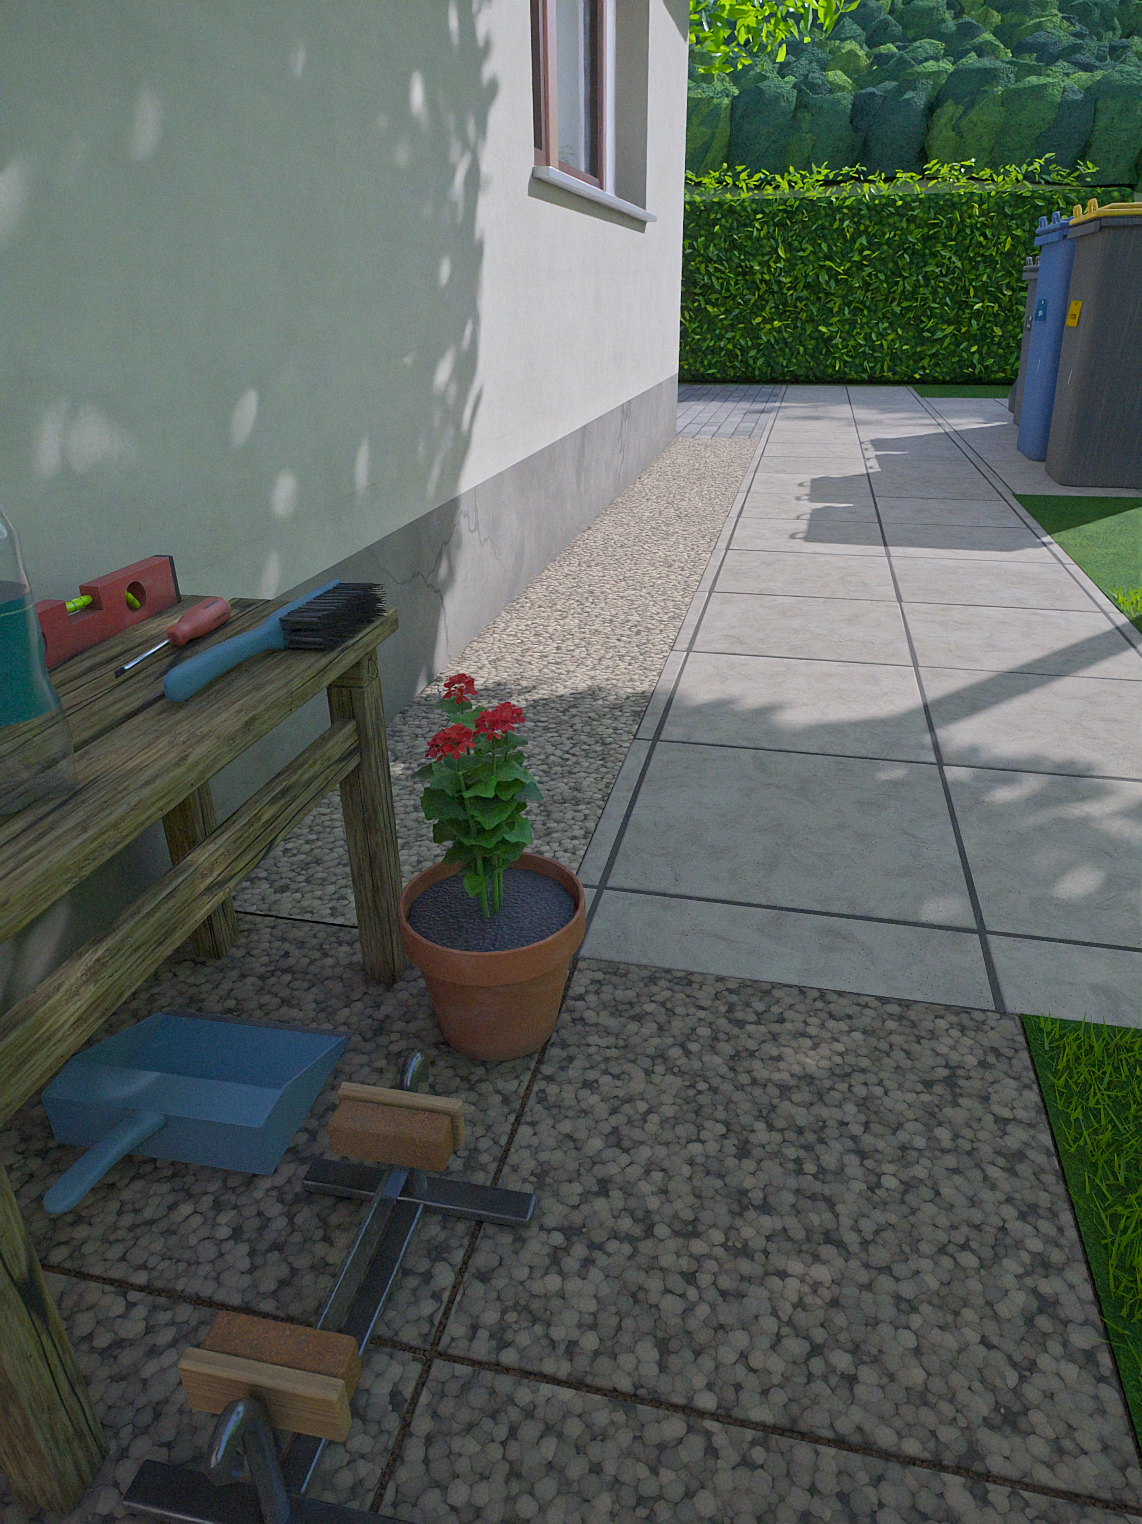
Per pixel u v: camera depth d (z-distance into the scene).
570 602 2.616
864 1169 0.918
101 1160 0.832
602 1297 0.804
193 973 1.194
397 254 1.742
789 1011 1.121
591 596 2.666
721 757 1.735
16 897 0.550
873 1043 1.072
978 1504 0.664
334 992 1.159
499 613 2.532
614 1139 0.954
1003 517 3.551
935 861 1.413
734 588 2.728
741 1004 1.133
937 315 8.281
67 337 0.994
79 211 0.995
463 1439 0.705
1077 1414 0.716
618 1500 0.668
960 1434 0.705
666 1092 1.009
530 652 2.253
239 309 1.283
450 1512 0.663
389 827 1.102
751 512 3.671
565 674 2.121
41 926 1.030
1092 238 3.778
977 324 8.244
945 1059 1.048
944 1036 1.081
